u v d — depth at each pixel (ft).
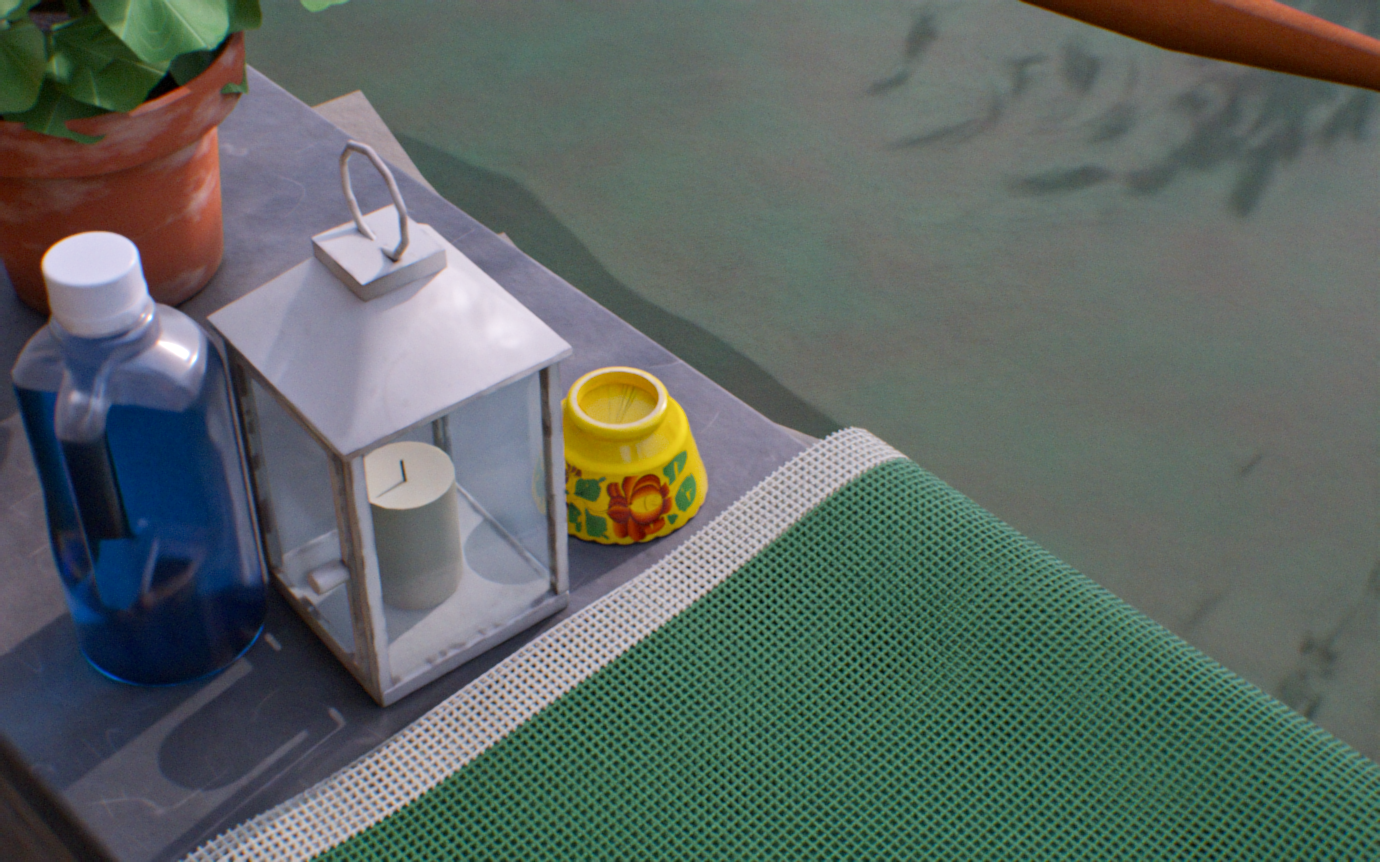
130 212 3.803
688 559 3.489
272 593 3.438
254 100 4.618
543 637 3.347
